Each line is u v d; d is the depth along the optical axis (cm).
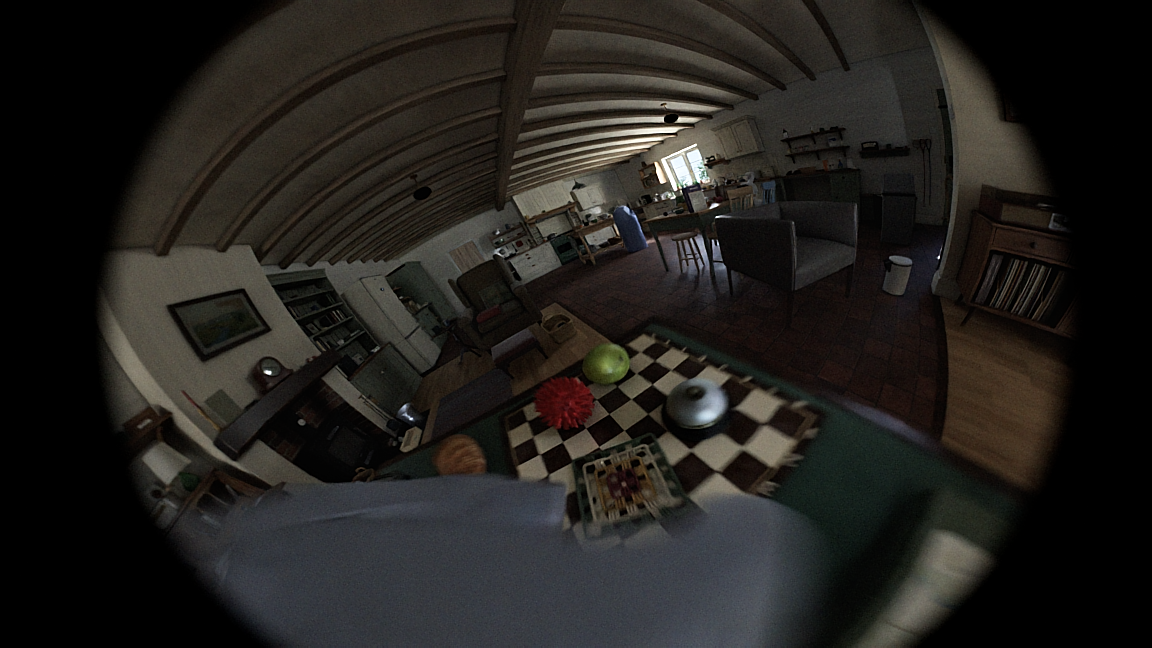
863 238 127.4
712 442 17.5
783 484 11.1
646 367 31.7
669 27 49.9
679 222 186.8
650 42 69.0
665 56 88.2
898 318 55.1
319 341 130.6
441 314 435.5
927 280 49.3
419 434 141.2
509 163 242.9
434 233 447.7
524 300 211.0
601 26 46.8
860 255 111.6
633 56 87.8
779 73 89.7
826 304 97.1
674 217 182.6
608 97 150.0
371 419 135.9
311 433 76.4
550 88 118.6
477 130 147.7
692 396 19.6
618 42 68.4
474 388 183.1
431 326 360.1
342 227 157.2
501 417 33.2
